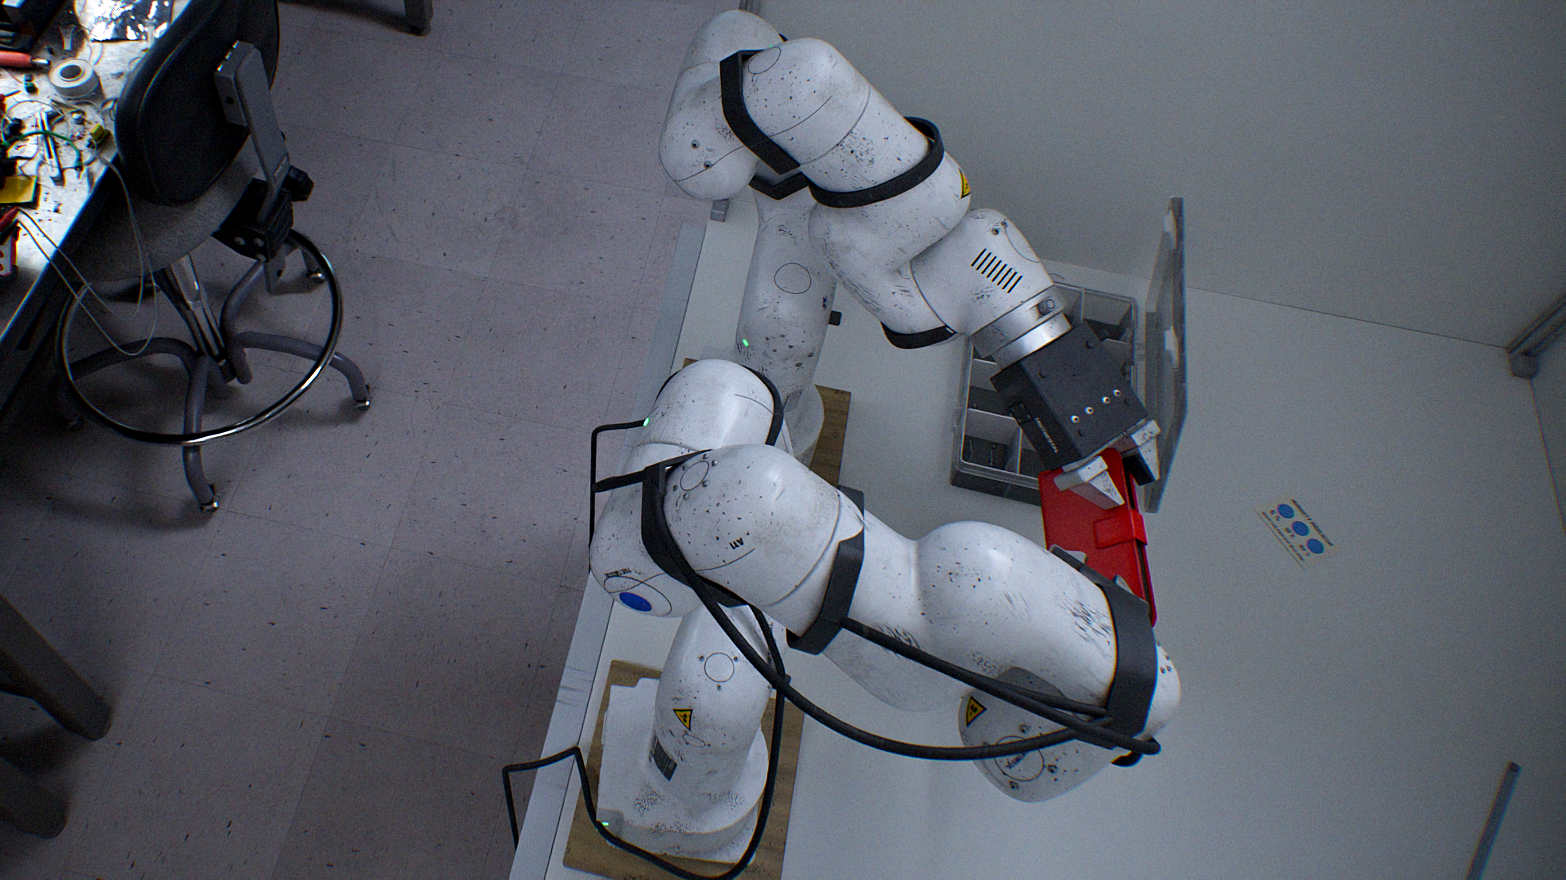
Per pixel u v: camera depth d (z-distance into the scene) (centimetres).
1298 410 133.7
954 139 133.3
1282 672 116.8
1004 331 93.9
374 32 285.3
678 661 86.6
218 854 182.5
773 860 104.7
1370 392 135.2
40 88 158.1
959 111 130.0
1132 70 120.8
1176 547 124.0
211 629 202.3
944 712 113.9
